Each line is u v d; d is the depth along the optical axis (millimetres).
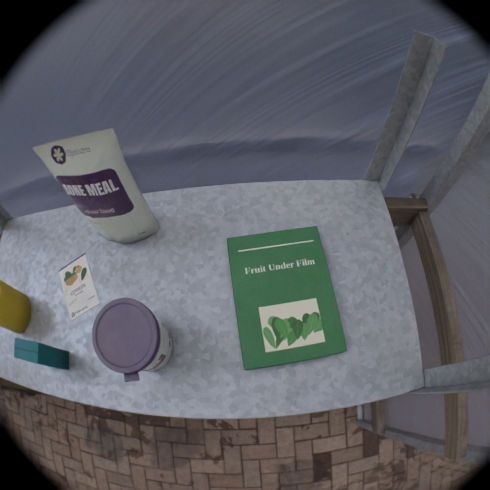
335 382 379
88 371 380
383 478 1251
